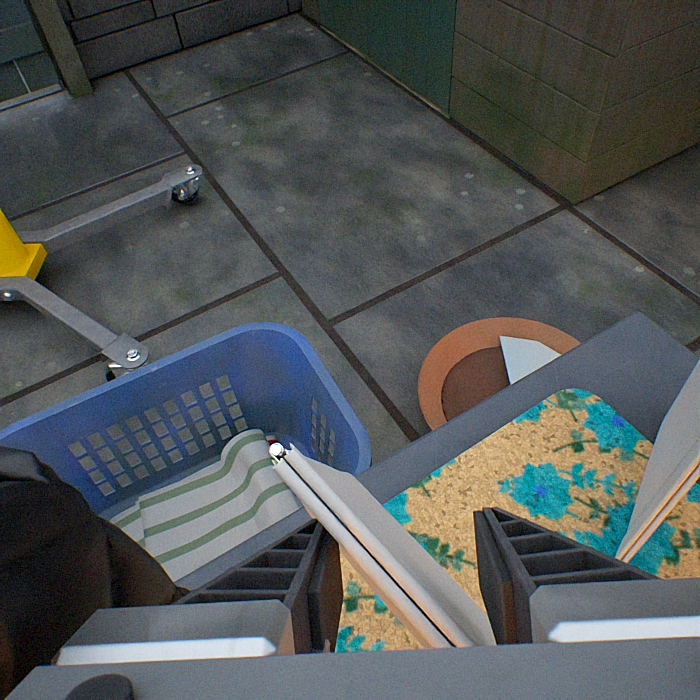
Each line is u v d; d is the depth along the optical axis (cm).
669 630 6.6
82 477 108.9
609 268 146.3
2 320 150.2
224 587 9.9
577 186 155.7
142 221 170.3
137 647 7.1
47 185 184.4
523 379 37.6
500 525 11.3
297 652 8.6
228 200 173.7
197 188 166.7
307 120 196.3
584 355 38.3
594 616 6.8
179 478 119.1
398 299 145.0
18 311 151.7
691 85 151.4
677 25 133.0
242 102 206.2
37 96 219.1
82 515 8.7
